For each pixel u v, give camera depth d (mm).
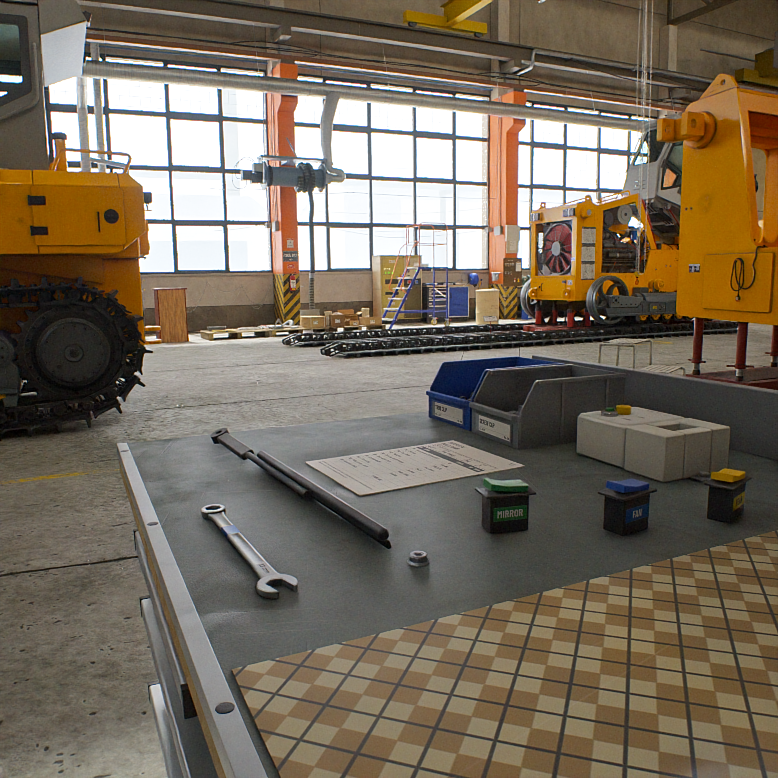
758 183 22556
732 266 5184
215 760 351
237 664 385
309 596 469
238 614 444
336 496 686
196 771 546
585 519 609
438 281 17974
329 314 14239
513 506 578
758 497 658
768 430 790
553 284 12426
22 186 4698
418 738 318
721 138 5183
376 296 17026
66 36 5232
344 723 330
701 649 388
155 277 14996
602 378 895
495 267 18265
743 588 463
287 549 552
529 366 999
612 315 11689
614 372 928
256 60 15214
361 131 16490
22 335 5016
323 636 415
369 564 521
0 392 4851
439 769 297
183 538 578
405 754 307
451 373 1074
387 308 15305
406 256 15563
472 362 1086
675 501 652
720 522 593
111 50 13953
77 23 5066
